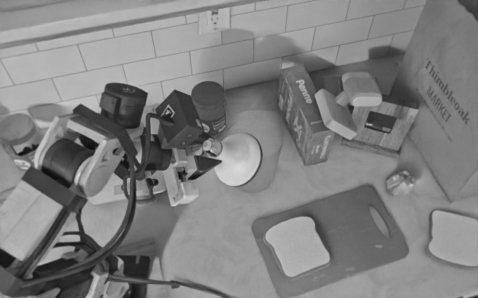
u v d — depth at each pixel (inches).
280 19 40.41
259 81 46.13
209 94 39.30
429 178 39.88
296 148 41.69
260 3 38.41
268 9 39.15
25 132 36.48
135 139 24.61
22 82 38.08
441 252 35.44
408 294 34.13
